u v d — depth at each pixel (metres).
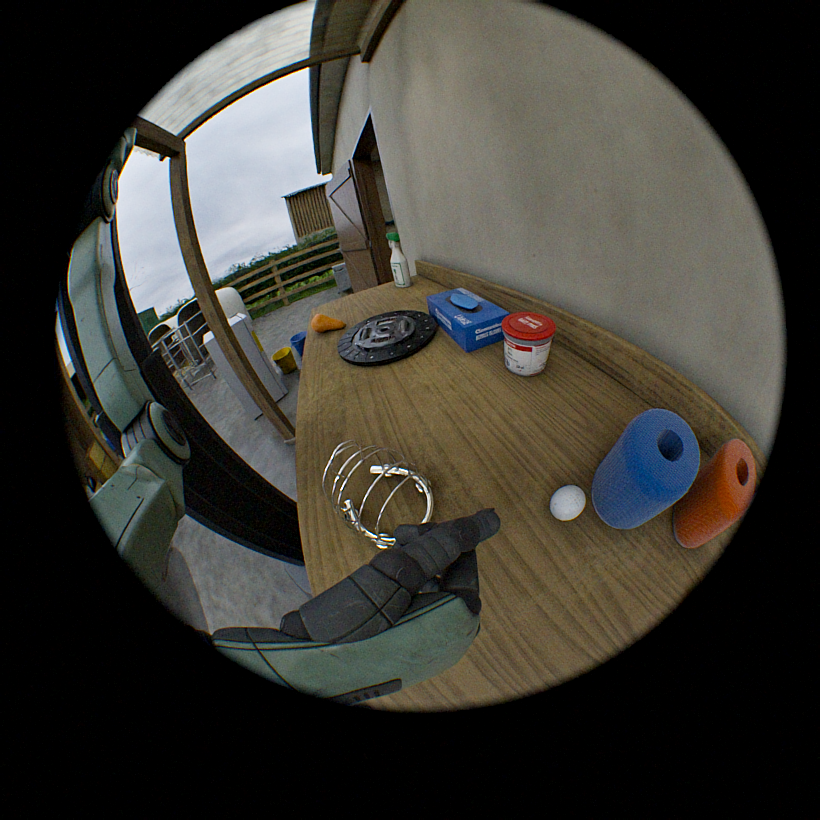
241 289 4.315
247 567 0.563
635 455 0.122
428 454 0.303
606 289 0.322
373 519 0.227
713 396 0.127
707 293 0.123
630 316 0.287
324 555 0.181
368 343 0.572
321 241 5.369
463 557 0.091
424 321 0.633
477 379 0.418
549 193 0.344
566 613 0.071
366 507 0.242
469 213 0.624
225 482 0.369
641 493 0.099
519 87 0.214
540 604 0.095
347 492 0.263
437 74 0.340
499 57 0.169
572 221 0.330
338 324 0.724
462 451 0.296
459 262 0.808
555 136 0.246
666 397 0.212
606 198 0.237
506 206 0.474
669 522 0.088
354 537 0.205
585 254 0.337
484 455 0.283
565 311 0.415
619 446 0.153
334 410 0.412
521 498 0.217
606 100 0.101
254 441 1.449
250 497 0.431
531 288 0.523
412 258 1.265
